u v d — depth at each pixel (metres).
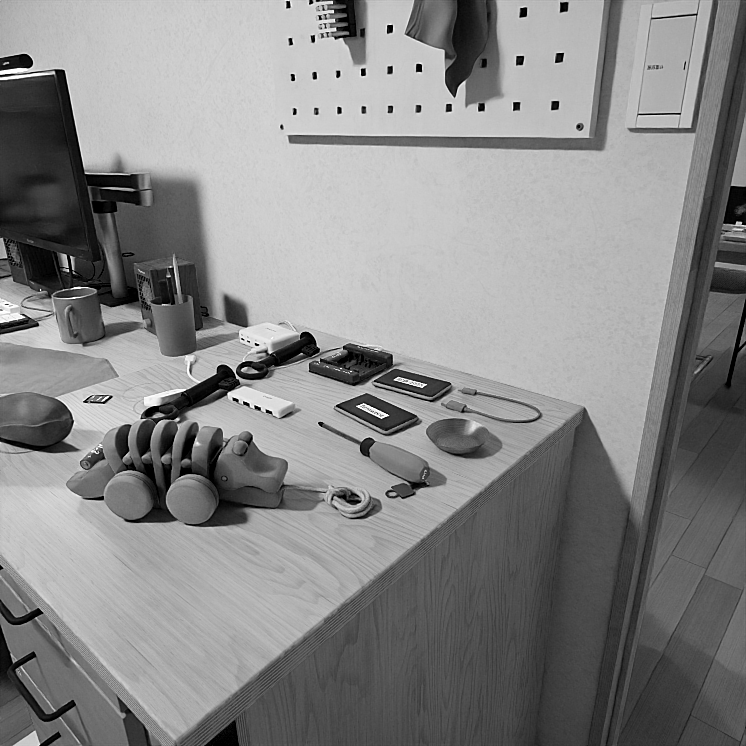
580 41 0.678
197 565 0.545
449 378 0.923
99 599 0.508
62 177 1.100
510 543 0.752
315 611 0.492
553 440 0.772
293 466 0.697
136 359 1.071
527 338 0.859
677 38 0.629
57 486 0.666
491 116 0.773
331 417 0.809
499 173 0.811
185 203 1.302
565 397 0.848
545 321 0.833
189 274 1.163
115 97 1.354
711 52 0.613
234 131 1.130
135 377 0.944
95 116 1.433
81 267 1.729
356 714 0.564
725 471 2.036
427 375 0.935
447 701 0.722
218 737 0.646
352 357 0.999
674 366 0.742
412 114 0.847
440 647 0.669
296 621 0.483
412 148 0.888
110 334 1.198
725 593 1.522
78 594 0.513
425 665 0.652
